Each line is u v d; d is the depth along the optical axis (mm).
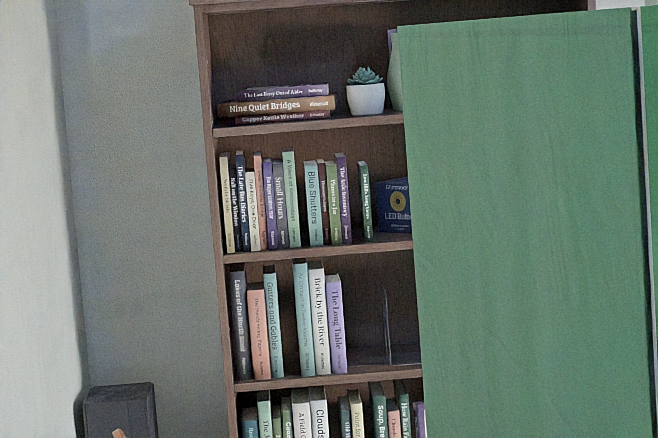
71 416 3237
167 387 3591
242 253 3256
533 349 1101
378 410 3318
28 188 2911
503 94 1120
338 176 3270
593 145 854
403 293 3560
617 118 800
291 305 3553
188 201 3541
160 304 3567
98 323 3566
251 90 3271
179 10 3489
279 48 3481
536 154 1019
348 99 3297
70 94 3501
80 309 3512
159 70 3503
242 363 3304
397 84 3306
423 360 1783
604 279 856
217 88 3486
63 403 3140
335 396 3582
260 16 3471
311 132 3507
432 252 1654
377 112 3289
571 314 934
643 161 772
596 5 3526
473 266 1347
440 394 1688
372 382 3464
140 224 3543
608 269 846
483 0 3488
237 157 3251
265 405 3309
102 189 3530
